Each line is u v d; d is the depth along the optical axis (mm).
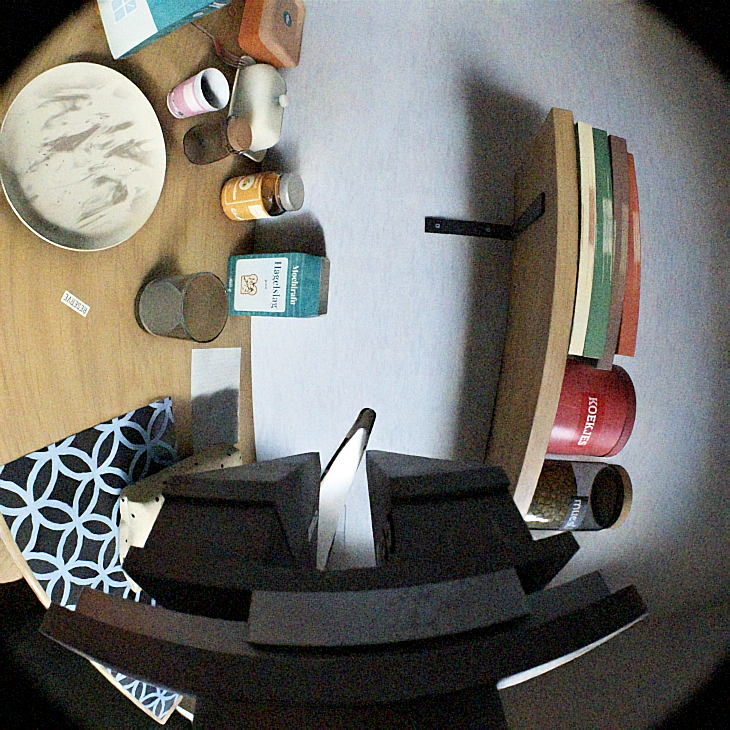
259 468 78
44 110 115
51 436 199
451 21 344
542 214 281
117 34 131
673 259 358
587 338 254
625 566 482
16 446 160
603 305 245
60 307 202
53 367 201
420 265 469
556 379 270
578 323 254
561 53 315
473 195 426
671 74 252
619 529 472
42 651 362
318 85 430
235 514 52
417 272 472
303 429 576
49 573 169
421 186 441
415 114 412
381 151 440
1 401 147
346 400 543
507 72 355
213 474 64
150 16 124
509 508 53
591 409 301
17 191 122
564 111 209
